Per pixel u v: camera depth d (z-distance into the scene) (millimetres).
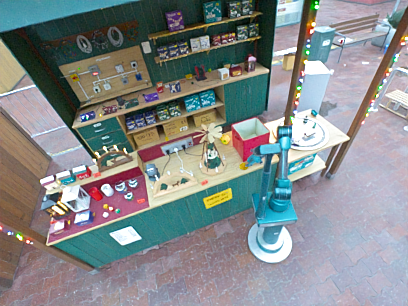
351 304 1731
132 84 3079
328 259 2011
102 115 2819
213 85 3036
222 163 1860
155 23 2680
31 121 4869
